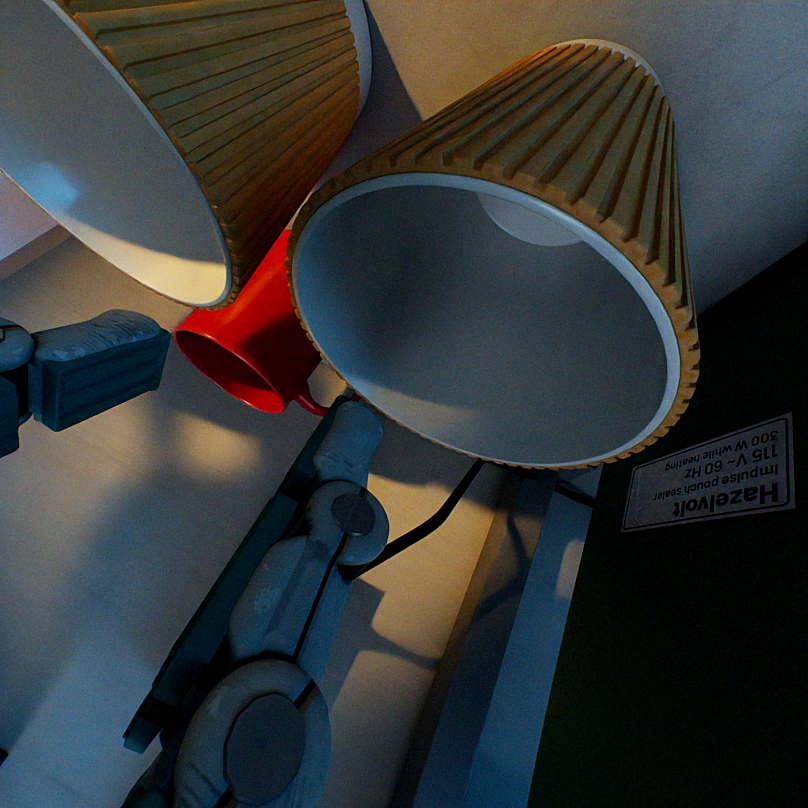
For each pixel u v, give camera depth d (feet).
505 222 0.581
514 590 0.944
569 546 1.181
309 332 0.401
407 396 0.482
